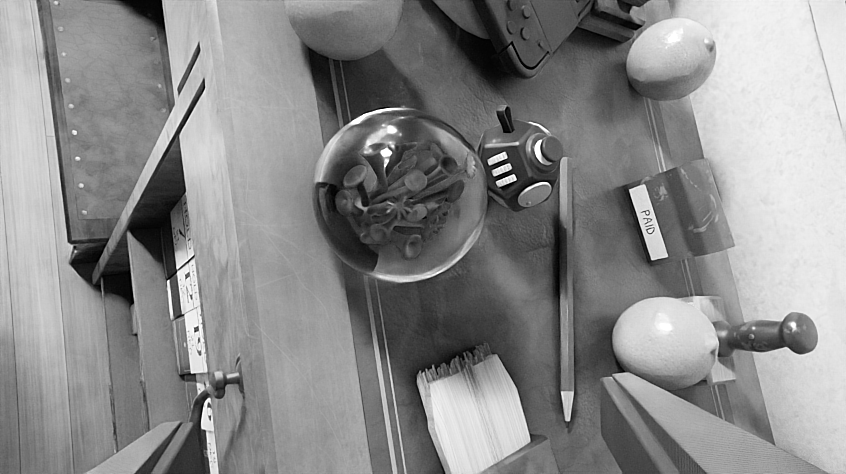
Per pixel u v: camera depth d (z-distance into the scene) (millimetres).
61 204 1050
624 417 87
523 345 344
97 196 879
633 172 429
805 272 449
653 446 79
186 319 627
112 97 918
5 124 1033
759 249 475
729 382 404
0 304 978
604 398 96
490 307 338
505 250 352
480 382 304
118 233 732
